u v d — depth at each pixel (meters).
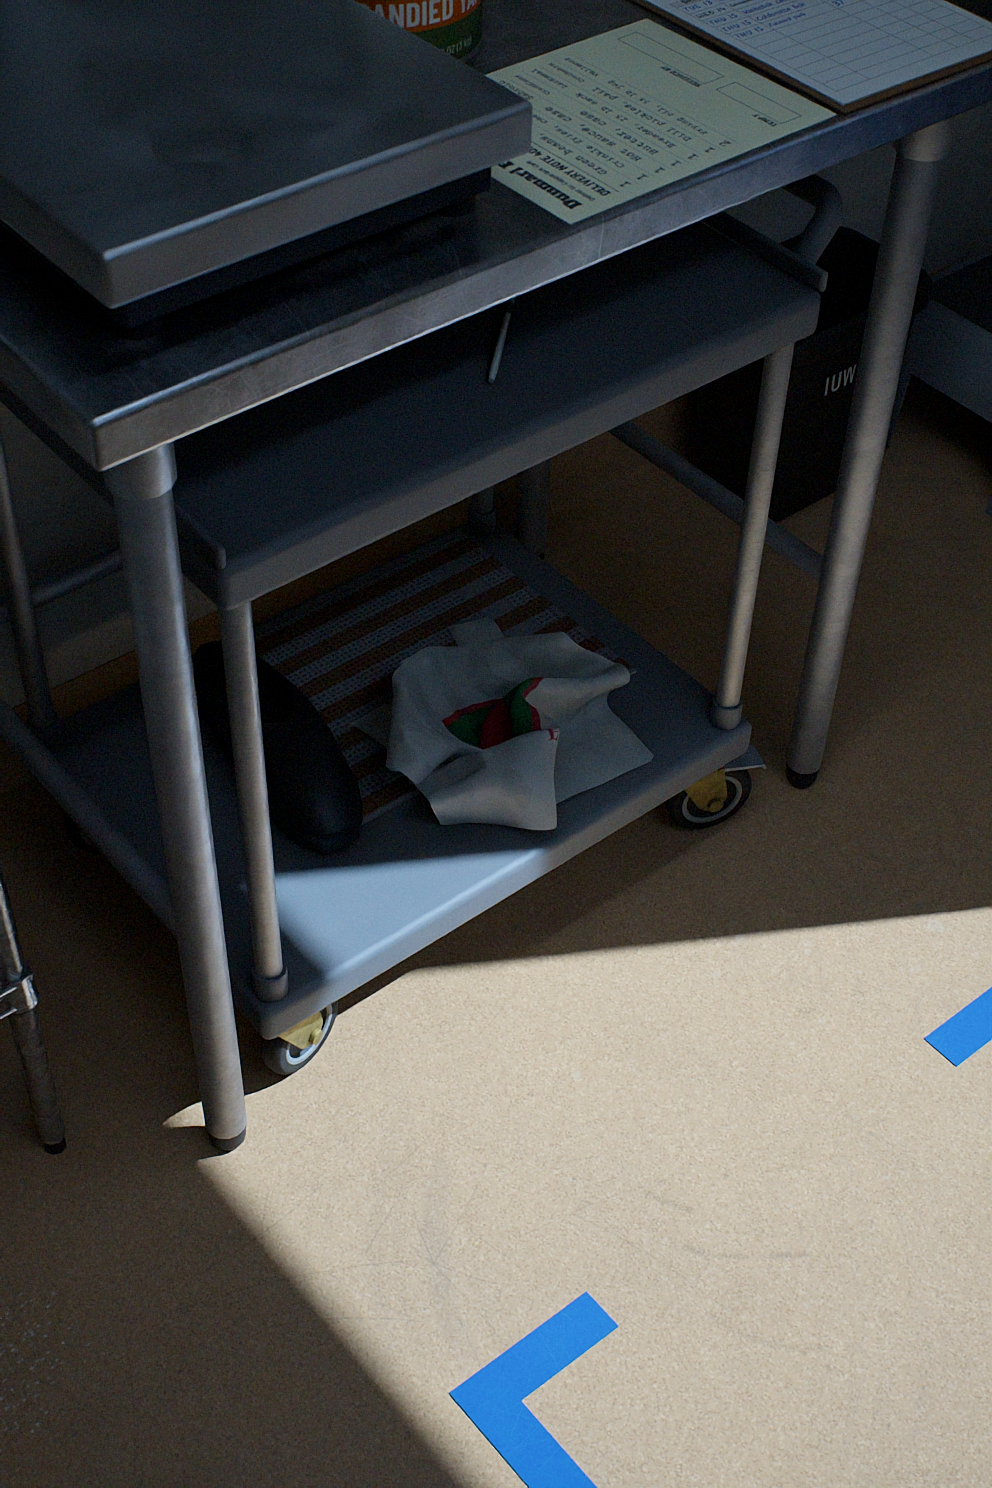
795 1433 1.653
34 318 1.244
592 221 1.353
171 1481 1.607
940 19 1.600
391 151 1.243
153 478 1.269
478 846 1.902
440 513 2.416
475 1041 1.944
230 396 1.223
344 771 1.905
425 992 1.987
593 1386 1.680
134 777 1.957
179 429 1.211
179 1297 1.731
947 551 2.529
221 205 1.186
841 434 2.527
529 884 2.096
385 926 1.826
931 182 1.667
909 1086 1.918
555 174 1.395
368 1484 1.611
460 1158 1.845
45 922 2.040
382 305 1.267
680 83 1.506
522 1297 1.741
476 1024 1.960
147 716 1.435
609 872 2.112
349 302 1.266
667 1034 1.957
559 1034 1.953
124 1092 1.888
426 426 1.508
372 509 1.445
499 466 1.513
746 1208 1.813
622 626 2.142
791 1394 1.679
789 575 2.484
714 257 1.703
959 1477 1.627
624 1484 1.617
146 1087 1.893
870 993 2.001
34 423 1.542
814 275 1.660
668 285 1.668
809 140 1.458
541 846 1.905
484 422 1.514
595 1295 1.744
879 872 2.122
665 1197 1.820
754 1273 1.764
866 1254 1.781
